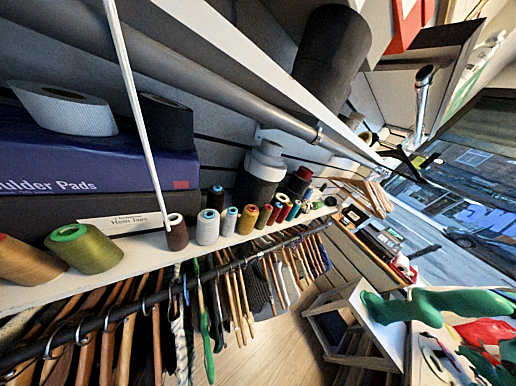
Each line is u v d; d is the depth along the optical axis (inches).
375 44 8.37
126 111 8.92
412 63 12.01
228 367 33.95
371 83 18.41
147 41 3.04
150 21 4.29
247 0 8.22
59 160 5.64
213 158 14.79
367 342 45.50
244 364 35.39
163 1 2.90
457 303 22.31
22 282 6.12
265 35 9.81
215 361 33.94
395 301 30.49
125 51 2.86
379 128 31.18
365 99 21.03
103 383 9.22
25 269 5.88
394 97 19.02
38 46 6.02
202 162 14.45
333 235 53.35
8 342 9.48
